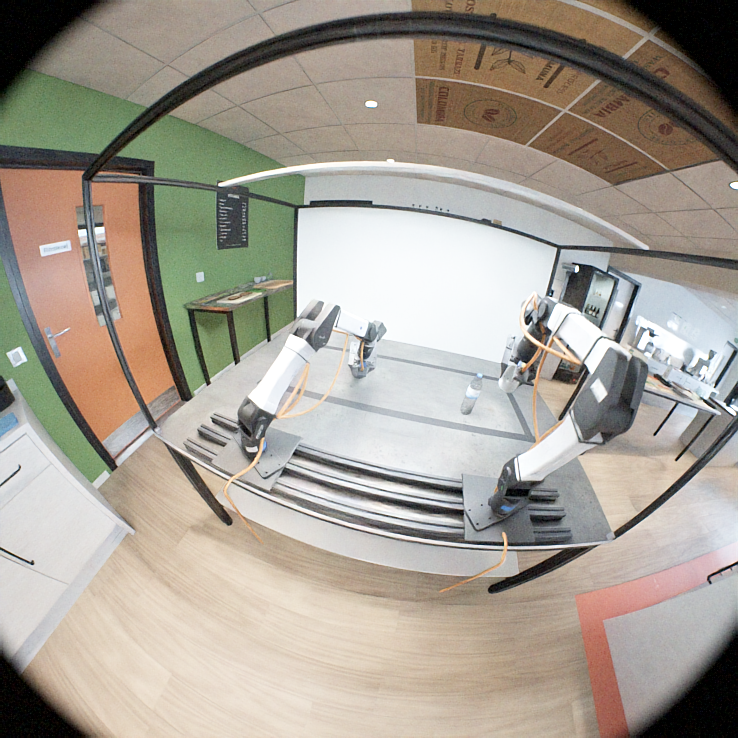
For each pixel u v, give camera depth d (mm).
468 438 725
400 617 682
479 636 554
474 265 1076
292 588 770
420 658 502
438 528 426
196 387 1898
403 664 483
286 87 723
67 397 685
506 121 813
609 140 491
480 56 375
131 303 1137
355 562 928
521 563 851
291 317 3638
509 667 387
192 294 1630
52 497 344
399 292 1263
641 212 914
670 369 1138
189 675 287
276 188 2244
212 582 694
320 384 939
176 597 563
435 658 495
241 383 889
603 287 2165
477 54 369
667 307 1953
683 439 1463
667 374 1175
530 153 1071
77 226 561
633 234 1390
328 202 2917
